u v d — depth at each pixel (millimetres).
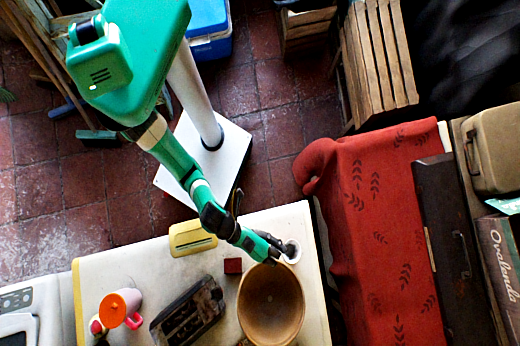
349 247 1571
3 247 2413
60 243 2420
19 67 2538
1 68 2535
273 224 1557
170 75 1189
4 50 2549
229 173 2181
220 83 2550
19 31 2046
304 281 1533
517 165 1417
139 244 1551
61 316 1554
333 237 1863
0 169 2465
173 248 1535
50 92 2524
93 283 1521
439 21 1675
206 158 2188
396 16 1832
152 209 2451
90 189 2460
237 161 2189
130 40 906
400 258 1508
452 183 1451
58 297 1551
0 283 2393
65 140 2491
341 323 2394
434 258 1463
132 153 2489
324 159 1689
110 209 2448
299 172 2085
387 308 1489
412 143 1555
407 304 1491
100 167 2476
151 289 1521
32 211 2439
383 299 1489
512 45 1449
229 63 2566
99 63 740
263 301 1513
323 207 1975
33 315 1507
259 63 2569
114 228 2435
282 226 1557
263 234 1186
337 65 2355
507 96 2442
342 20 2346
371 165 1545
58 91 2525
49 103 2516
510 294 1408
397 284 1496
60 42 1889
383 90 1791
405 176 1543
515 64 1449
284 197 2473
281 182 2484
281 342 1409
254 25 2598
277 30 2596
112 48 734
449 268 1417
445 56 1643
